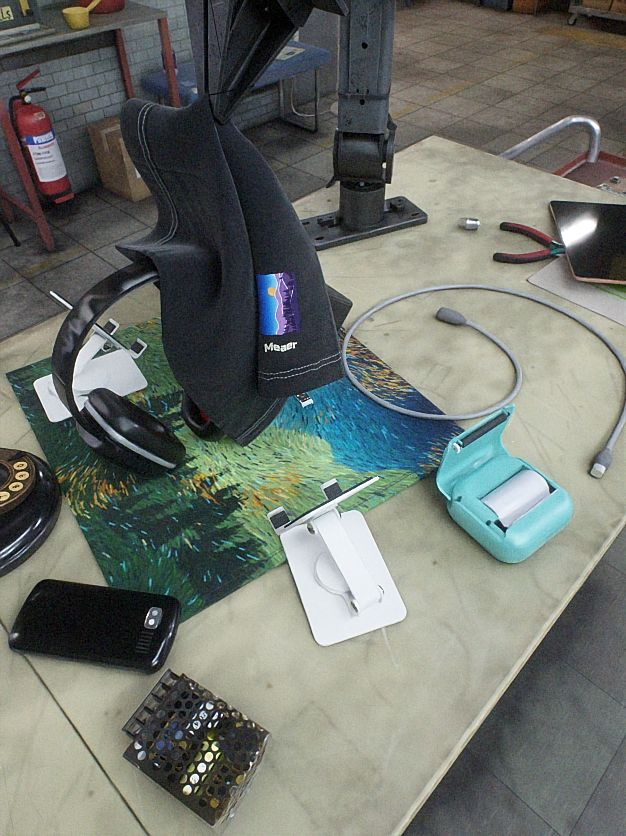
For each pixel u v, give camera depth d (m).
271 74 2.963
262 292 0.445
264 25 0.375
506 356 0.666
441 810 1.147
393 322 0.711
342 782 0.379
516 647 0.438
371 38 0.652
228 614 0.458
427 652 0.436
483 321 0.711
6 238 2.669
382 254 0.817
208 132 0.389
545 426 0.591
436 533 0.506
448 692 0.416
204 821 0.344
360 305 0.735
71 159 2.872
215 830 0.343
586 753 1.213
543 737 1.235
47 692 0.419
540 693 1.295
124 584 0.473
